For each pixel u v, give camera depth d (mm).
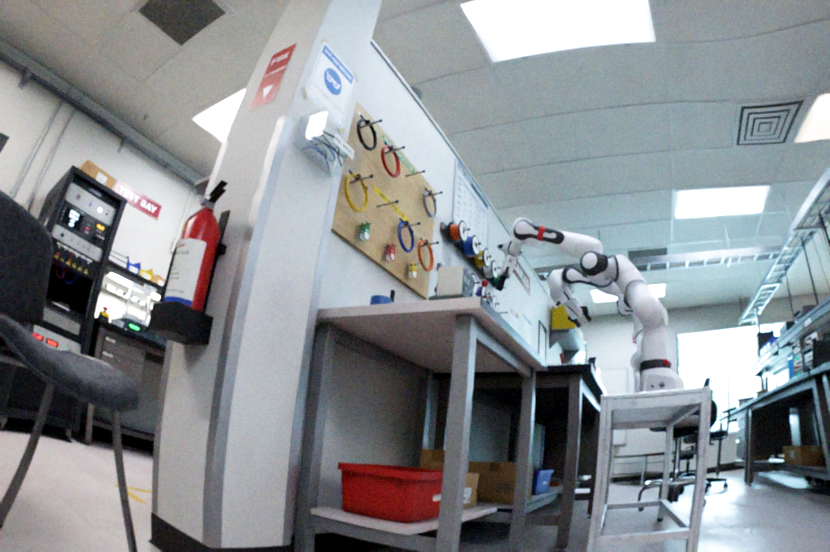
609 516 2569
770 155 2793
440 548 1000
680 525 1309
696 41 2051
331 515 1174
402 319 1301
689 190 3624
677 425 2556
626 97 2767
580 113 3039
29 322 839
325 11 1469
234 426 1022
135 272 3253
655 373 1491
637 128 3049
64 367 537
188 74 2883
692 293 5926
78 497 1107
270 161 1221
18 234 797
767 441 3137
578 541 1815
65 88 2689
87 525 891
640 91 2668
